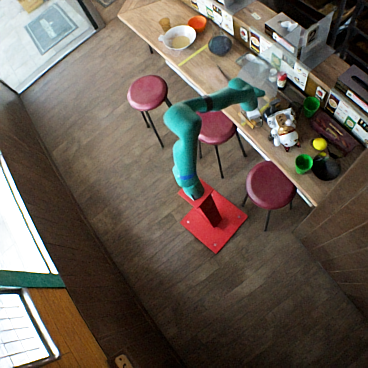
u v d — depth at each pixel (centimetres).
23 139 250.1
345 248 140.3
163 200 252.0
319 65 137.2
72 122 298.6
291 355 195.7
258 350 201.9
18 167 201.7
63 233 197.3
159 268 235.9
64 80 320.4
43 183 226.0
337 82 128.1
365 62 220.5
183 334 216.7
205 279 225.8
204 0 169.8
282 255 218.7
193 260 232.1
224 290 220.4
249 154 247.6
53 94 317.7
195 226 238.5
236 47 174.5
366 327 189.2
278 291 211.6
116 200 261.3
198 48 180.2
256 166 180.6
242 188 240.5
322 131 142.7
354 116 129.8
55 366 101.0
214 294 221.1
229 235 230.7
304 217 223.2
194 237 237.3
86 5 296.6
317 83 138.9
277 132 144.7
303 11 242.5
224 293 219.7
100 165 275.4
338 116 141.4
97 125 290.0
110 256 246.1
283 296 209.8
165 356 193.1
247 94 106.9
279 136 145.3
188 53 180.6
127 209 256.6
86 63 320.6
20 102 318.1
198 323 217.0
